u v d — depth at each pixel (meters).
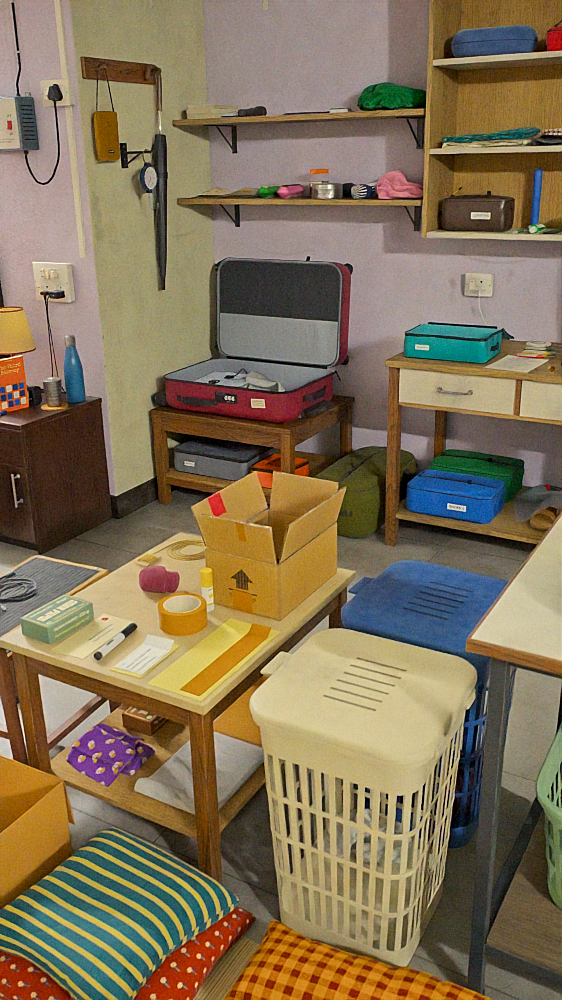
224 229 3.953
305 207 3.725
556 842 1.501
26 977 1.573
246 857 1.915
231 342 3.960
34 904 1.631
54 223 3.395
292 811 1.587
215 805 1.756
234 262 3.854
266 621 1.916
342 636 1.750
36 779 1.852
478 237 3.143
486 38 2.912
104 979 1.456
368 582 1.988
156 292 3.709
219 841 1.795
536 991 1.596
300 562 1.948
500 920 1.543
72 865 1.713
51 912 1.604
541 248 3.308
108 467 3.673
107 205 3.370
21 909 1.626
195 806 1.750
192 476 3.787
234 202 3.577
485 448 3.676
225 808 1.870
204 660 1.769
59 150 3.207
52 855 1.823
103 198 3.345
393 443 3.263
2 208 3.501
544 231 3.156
